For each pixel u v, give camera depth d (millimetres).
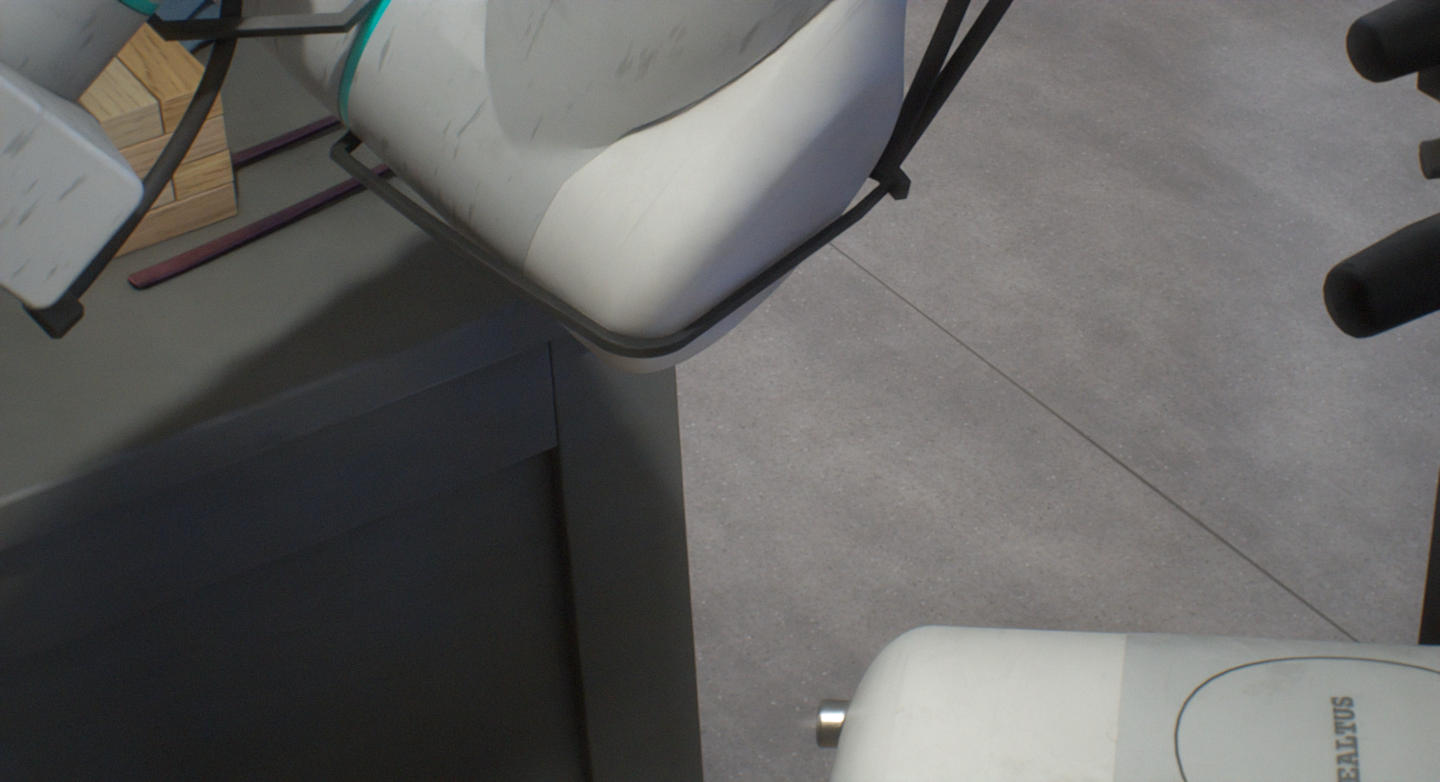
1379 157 2883
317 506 1062
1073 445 2485
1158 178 2861
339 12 633
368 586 1103
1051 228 2787
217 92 643
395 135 651
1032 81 3037
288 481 1050
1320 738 389
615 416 1130
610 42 603
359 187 1129
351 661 1114
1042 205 2824
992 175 2875
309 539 1067
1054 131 2946
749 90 613
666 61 604
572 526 1141
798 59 611
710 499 2435
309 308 1064
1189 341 2615
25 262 581
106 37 597
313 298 1069
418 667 1136
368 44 643
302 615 1090
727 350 2625
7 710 1027
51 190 577
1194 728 392
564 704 1192
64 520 983
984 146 2924
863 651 2259
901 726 396
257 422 1015
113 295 1074
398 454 1074
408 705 1142
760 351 2623
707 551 2374
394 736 1144
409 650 1130
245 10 668
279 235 1108
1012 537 2378
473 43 631
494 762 1183
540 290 644
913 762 390
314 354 1038
